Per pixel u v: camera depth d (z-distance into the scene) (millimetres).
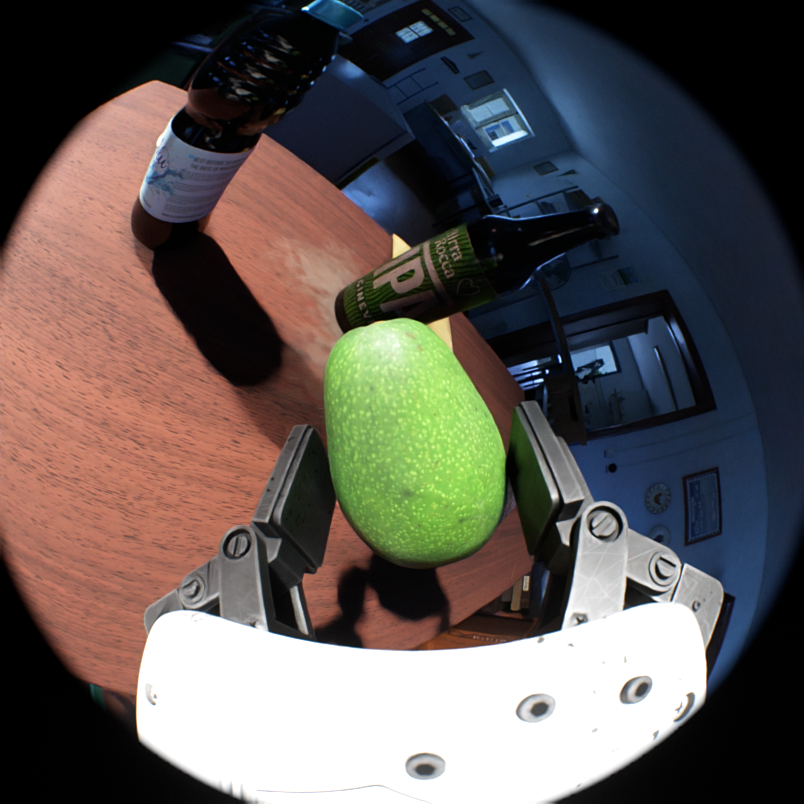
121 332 94
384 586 206
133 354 100
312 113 433
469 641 1227
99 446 78
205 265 139
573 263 2242
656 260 1625
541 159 3104
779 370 428
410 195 2704
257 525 61
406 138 599
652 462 1337
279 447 166
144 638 60
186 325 128
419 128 3013
